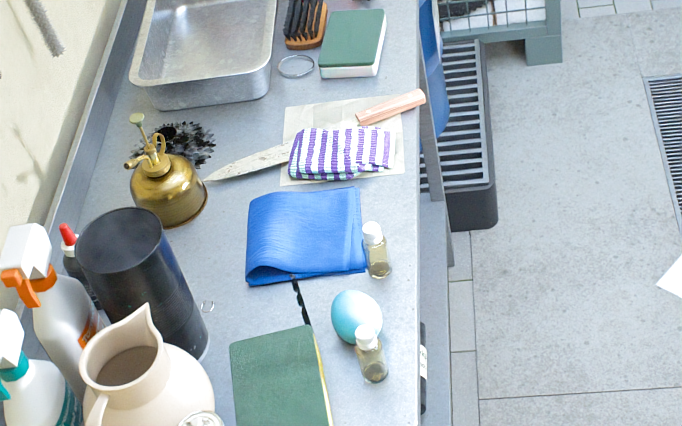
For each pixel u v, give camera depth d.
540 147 2.682
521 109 2.797
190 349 1.250
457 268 2.449
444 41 2.870
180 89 1.598
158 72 1.692
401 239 1.361
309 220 1.399
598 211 2.493
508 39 2.857
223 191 1.485
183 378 1.111
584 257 2.401
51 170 1.518
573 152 2.649
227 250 1.401
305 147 1.477
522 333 2.281
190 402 1.106
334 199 1.427
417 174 1.448
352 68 1.604
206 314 1.327
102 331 1.111
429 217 2.266
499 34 2.846
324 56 1.619
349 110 1.562
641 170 2.564
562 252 2.423
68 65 1.611
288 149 1.509
